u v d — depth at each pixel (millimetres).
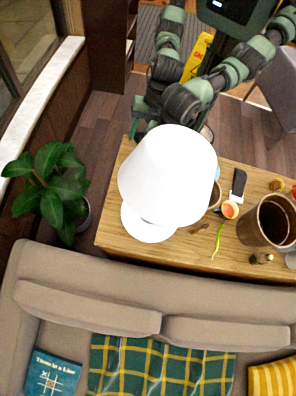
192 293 672
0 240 986
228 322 616
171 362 865
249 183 745
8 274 797
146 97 532
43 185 795
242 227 632
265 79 1632
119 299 648
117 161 725
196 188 333
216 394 812
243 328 605
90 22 1247
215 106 1978
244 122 1950
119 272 676
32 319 823
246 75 488
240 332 598
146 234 636
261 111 2038
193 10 2719
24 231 1245
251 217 580
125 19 1200
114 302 632
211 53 926
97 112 1822
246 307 666
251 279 921
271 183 733
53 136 1373
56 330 884
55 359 805
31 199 889
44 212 787
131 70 2048
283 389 728
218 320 633
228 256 651
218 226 681
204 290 677
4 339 706
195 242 658
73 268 666
